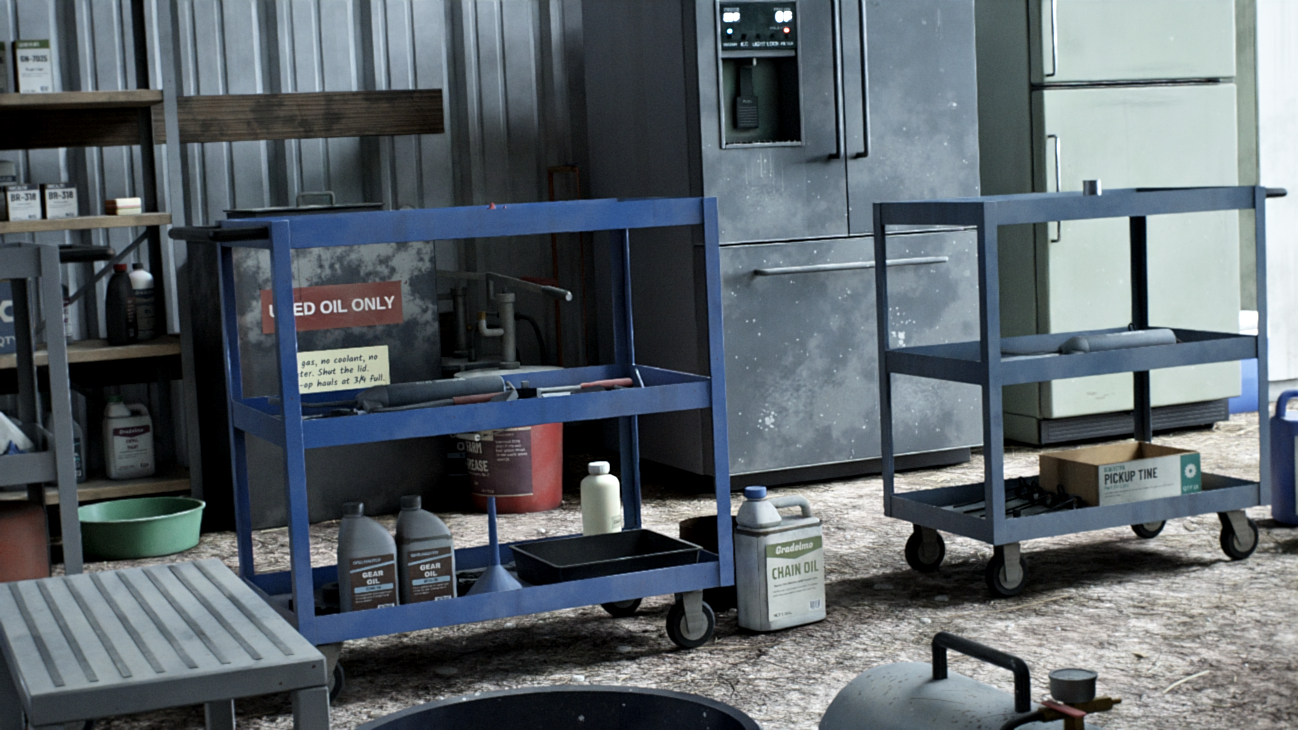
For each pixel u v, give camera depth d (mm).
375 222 3475
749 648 3837
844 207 5641
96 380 5763
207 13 6017
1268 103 6906
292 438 3438
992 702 2381
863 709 2509
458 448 5887
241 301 5351
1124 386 6199
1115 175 6126
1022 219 4055
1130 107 6132
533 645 3945
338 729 3403
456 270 6426
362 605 3584
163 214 5408
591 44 6081
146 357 5818
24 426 3686
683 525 4261
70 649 1915
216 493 5596
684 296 5624
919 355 4288
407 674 3760
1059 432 6176
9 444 3380
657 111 5684
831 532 4992
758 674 3638
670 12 5550
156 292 5804
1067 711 2189
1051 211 4083
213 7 6023
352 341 5489
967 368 4121
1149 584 4225
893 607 4127
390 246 5515
